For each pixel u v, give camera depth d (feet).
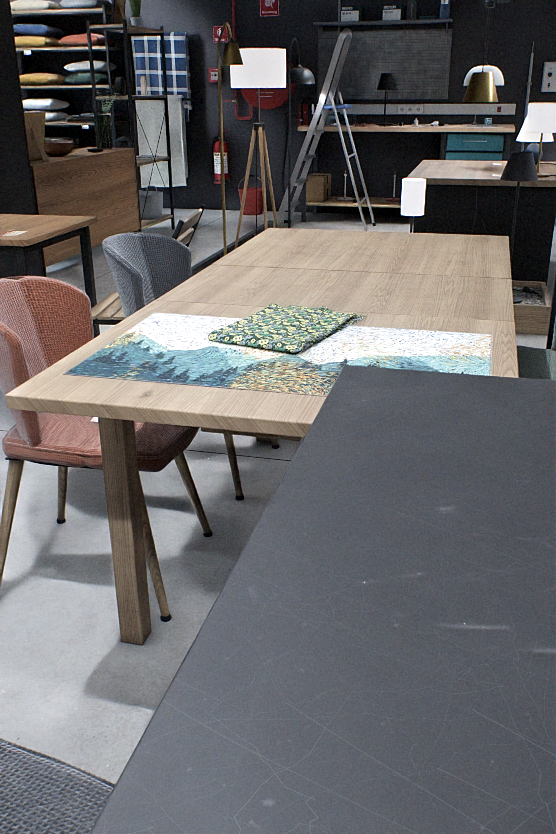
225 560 7.549
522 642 1.269
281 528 1.600
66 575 7.337
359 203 23.443
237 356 5.308
